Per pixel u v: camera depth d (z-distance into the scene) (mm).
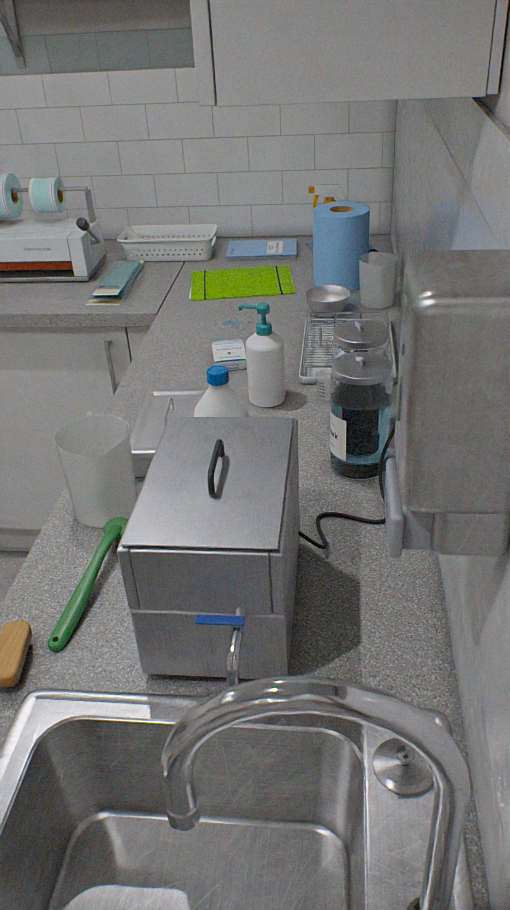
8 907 775
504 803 634
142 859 908
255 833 928
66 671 940
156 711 880
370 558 1088
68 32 2129
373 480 1250
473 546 621
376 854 727
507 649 631
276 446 949
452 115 1007
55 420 2172
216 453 890
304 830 928
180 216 2381
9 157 2333
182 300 1968
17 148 2315
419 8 700
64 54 2161
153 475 909
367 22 711
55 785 894
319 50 728
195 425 1003
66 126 2264
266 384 1441
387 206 2299
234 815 941
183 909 857
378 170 2243
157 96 2191
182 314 1889
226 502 855
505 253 561
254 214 2354
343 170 2253
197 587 821
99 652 964
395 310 1842
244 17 719
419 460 572
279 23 719
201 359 1667
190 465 923
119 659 952
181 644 875
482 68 722
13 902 786
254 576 803
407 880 705
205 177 2306
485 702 722
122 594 1051
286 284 2017
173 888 878
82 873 898
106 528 1123
